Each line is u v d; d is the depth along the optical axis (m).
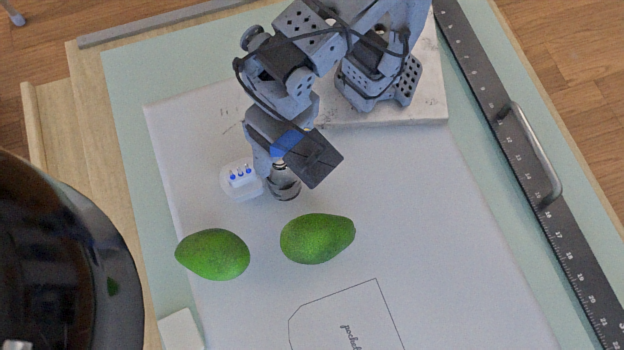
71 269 0.183
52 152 0.642
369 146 0.610
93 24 1.775
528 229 0.571
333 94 0.611
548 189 0.579
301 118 0.436
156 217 0.582
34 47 1.744
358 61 0.507
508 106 0.585
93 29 1.767
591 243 0.564
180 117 0.627
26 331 0.160
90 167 0.607
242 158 0.593
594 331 0.527
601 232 0.568
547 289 0.547
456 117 0.622
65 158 0.638
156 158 0.608
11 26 1.777
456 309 0.540
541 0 1.785
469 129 0.616
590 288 0.538
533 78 0.642
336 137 0.615
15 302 0.159
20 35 1.762
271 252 0.565
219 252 0.505
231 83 0.644
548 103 0.629
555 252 0.554
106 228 0.236
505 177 0.593
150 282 0.555
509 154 0.595
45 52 1.736
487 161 0.601
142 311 0.243
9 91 1.682
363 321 0.537
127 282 0.229
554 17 1.758
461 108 0.627
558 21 1.752
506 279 0.551
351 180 0.594
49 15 1.791
